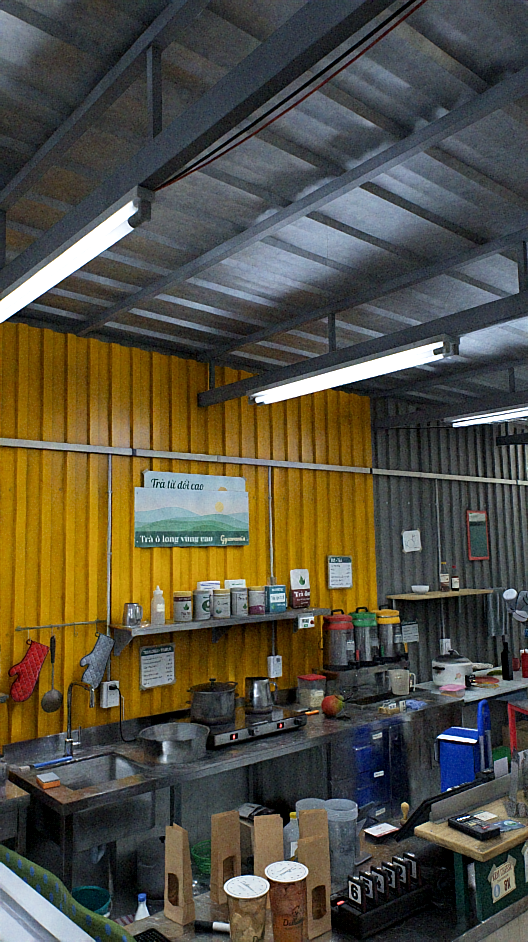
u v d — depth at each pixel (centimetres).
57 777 291.3
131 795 288.0
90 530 359.5
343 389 501.0
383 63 174.4
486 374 470.6
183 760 315.6
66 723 342.5
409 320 359.4
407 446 533.5
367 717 392.1
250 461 428.2
